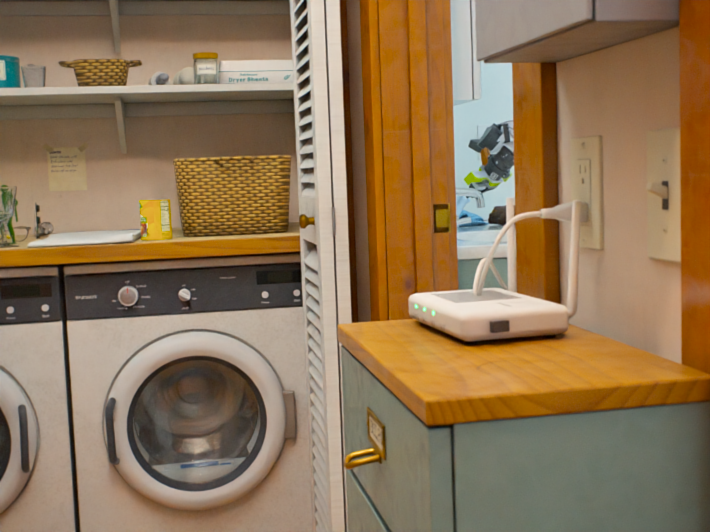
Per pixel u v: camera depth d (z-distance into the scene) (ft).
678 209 2.693
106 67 8.726
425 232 6.478
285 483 8.272
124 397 7.797
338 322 6.688
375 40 6.360
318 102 6.531
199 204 8.160
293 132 10.053
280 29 9.940
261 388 8.020
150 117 9.763
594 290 3.304
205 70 8.821
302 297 8.155
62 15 9.481
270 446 8.061
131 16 9.648
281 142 10.037
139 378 7.814
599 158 3.185
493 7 3.227
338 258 6.645
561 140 3.512
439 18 6.413
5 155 9.526
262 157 8.198
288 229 8.822
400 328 3.370
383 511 2.911
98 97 8.908
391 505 2.792
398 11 6.357
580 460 2.409
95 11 9.509
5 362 7.748
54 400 7.845
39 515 7.897
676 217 2.706
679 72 2.566
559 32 2.769
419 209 6.457
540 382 2.452
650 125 2.861
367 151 6.619
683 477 2.468
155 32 9.705
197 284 7.977
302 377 8.225
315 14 6.479
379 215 6.461
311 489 7.772
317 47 6.499
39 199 9.622
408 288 6.524
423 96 6.399
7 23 9.430
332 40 6.515
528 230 3.711
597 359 2.714
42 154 9.592
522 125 3.713
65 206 9.675
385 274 6.502
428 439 2.336
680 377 2.451
